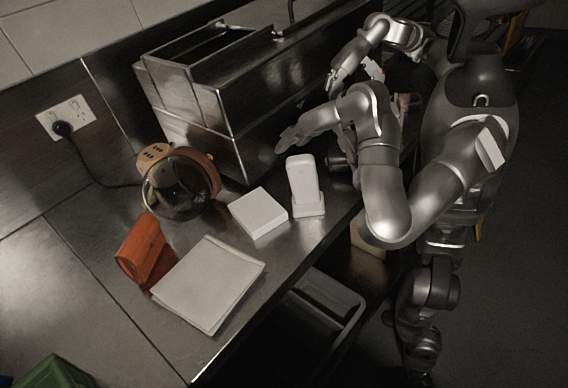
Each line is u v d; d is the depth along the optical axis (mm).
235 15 939
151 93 845
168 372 540
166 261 709
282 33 783
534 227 1674
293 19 827
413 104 952
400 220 440
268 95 745
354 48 715
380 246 461
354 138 549
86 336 611
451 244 785
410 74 1124
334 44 854
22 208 857
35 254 789
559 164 1949
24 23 750
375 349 1381
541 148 2068
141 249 641
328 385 1312
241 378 1215
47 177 875
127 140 1003
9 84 768
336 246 1576
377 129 479
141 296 655
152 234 675
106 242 779
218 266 652
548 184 1856
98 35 864
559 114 2275
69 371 485
